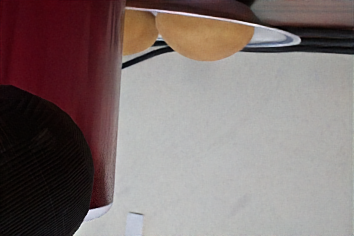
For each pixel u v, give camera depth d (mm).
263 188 900
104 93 343
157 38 697
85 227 1040
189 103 962
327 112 863
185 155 961
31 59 304
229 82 933
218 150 936
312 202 866
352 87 849
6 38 297
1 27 295
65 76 317
